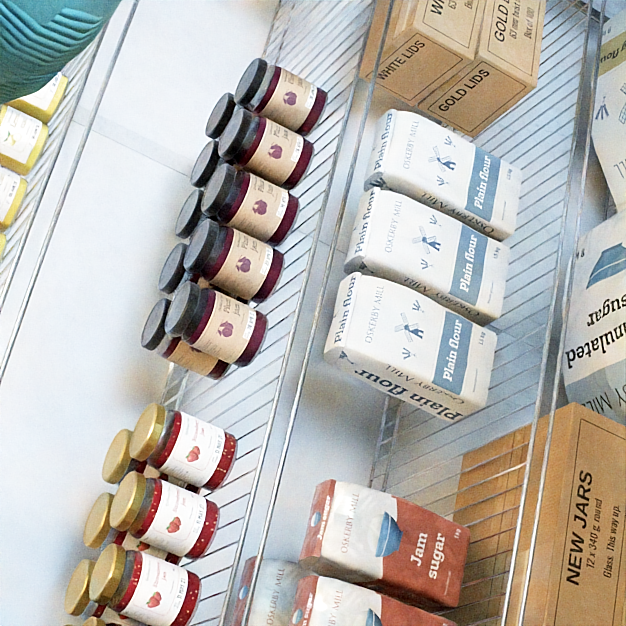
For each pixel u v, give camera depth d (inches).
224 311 62.43
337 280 84.29
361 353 68.69
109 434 73.22
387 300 69.96
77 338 74.19
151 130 81.20
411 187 74.16
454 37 79.65
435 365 70.09
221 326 62.29
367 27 69.74
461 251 73.58
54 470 70.91
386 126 75.33
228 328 62.41
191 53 84.64
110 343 75.10
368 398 82.46
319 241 84.62
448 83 82.36
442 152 75.49
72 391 72.98
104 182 78.37
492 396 87.30
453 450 84.31
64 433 71.91
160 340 64.69
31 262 74.32
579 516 69.54
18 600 67.47
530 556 63.46
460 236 73.90
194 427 59.68
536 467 72.62
